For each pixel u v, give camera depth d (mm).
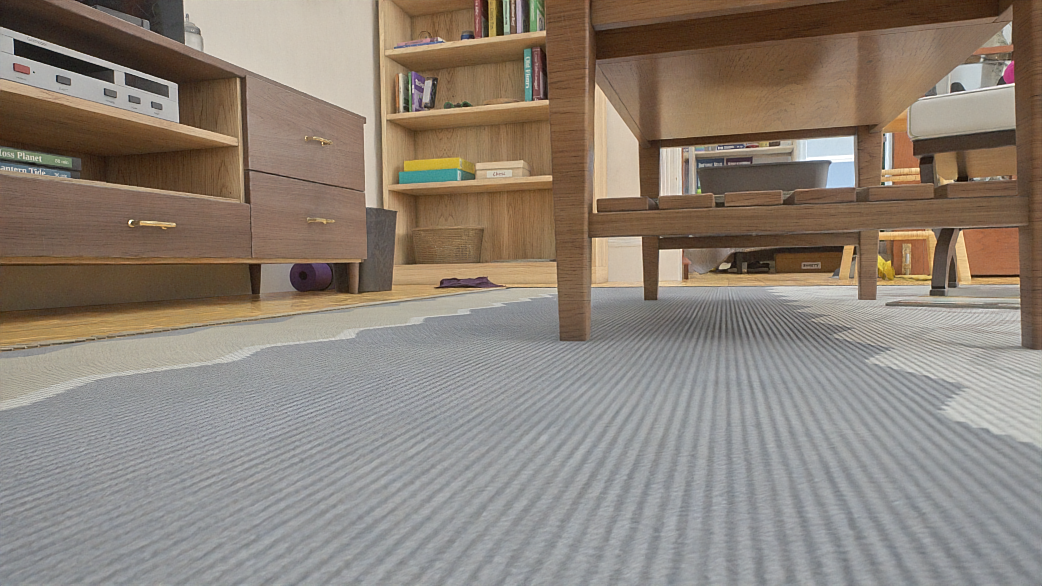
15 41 1127
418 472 256
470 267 2959
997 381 421
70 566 179
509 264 2905
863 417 334
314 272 2366
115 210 1239
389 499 227
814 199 610
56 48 1182
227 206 1518
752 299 1359
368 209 2184
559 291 679
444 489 236
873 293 1269
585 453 278
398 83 3061
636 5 649
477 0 2971
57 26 1233
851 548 183
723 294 1585
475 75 3220
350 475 254
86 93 1237
